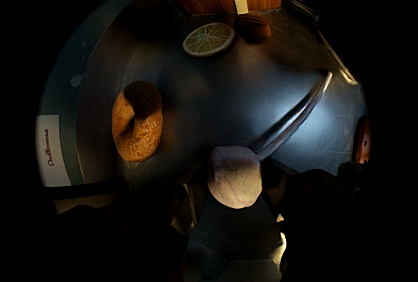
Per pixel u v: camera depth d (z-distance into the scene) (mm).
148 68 99
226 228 74
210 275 97
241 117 66
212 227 80
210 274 95
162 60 90
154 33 98
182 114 83
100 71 81
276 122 57
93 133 103
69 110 60
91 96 84
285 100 53
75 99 67
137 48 114
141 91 71
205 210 81
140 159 82
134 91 71
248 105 64
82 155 85
